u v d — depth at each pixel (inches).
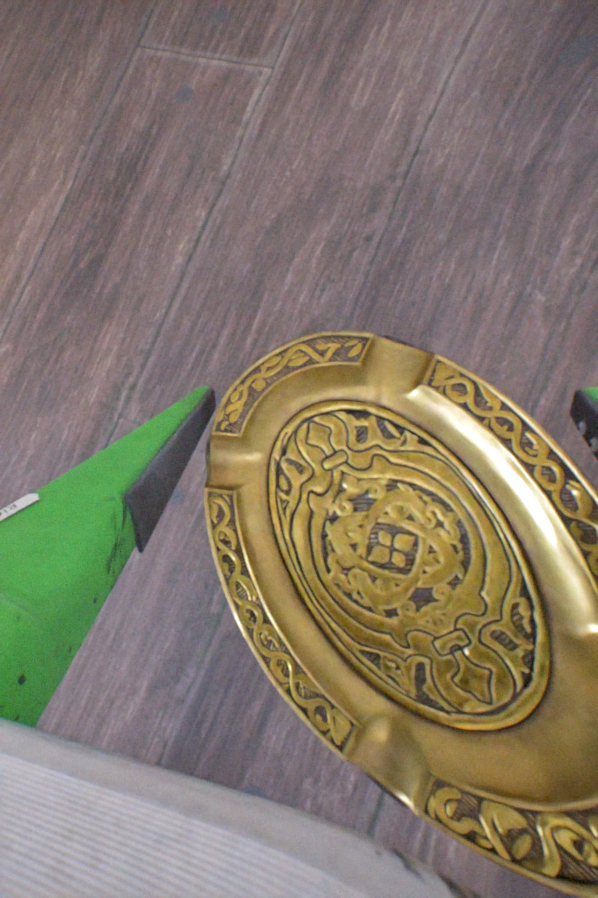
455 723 3.69
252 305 8.08
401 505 4.12
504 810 3.39
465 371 3.95
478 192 7.44
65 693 7.82
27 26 10.36
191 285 8.42
